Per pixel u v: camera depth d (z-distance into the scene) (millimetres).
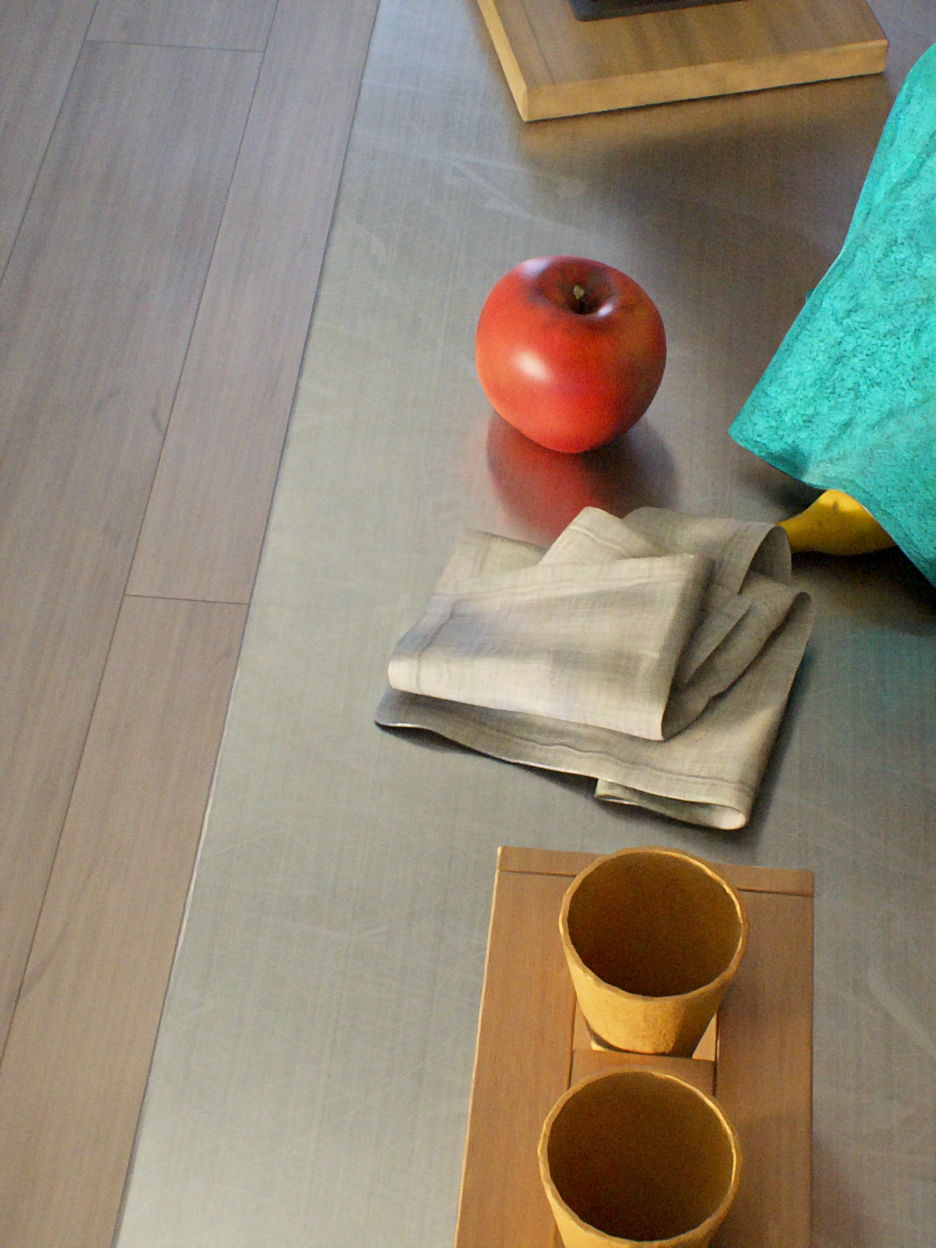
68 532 2047
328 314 890
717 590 775
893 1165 662
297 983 700
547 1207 544
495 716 763
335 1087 677
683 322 887
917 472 786
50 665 1950
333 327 885
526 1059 569
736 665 765
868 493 786
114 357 2190
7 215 2321
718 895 570
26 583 2009
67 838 1837
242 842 733
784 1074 566
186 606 1992
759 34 976
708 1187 537
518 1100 562
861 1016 693
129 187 2349
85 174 2362
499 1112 560
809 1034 574
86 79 2462
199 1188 657
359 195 935
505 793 745
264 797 744
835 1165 662
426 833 735
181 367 2181
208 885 722
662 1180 554
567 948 554
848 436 814
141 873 1816
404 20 1010
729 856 729
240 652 783
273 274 2265
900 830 736
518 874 604
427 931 711
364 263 909
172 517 2059
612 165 947
